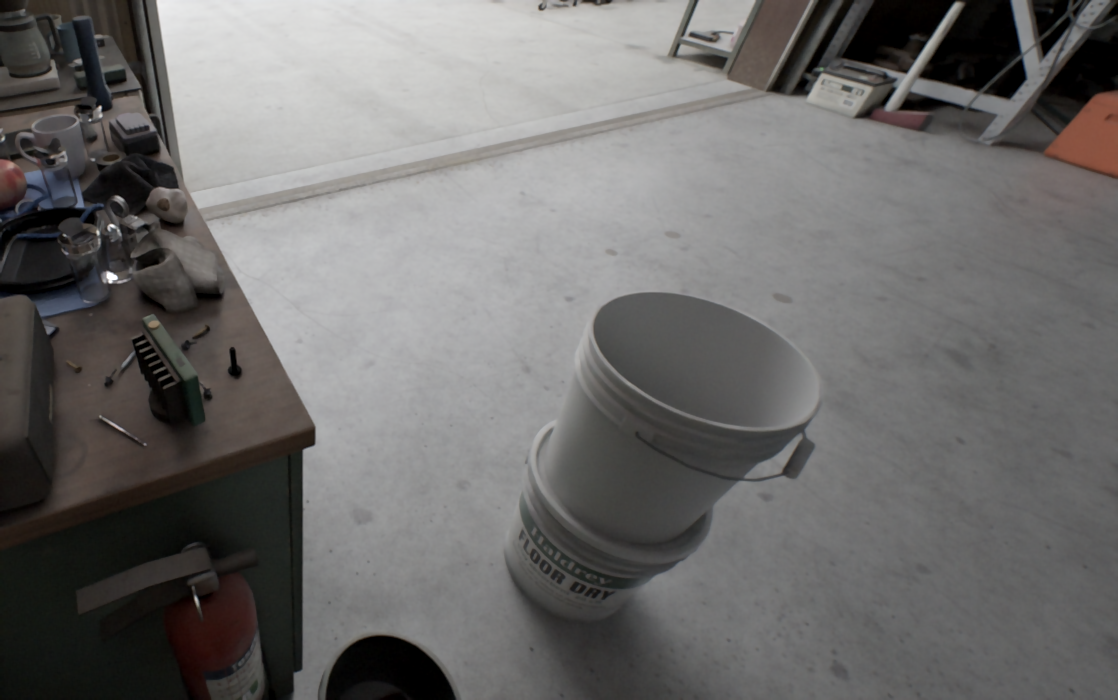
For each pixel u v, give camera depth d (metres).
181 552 0.615
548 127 3.227
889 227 2.325
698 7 4.987
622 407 0.866
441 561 1.365
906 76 2.941
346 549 1.399
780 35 3.325
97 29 2.039
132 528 0.619
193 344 0.710
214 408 0.629
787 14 3.269
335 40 4.751
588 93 3.588
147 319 0.616
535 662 1.193
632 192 2.636
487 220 2.512
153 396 0.629
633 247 2.305
